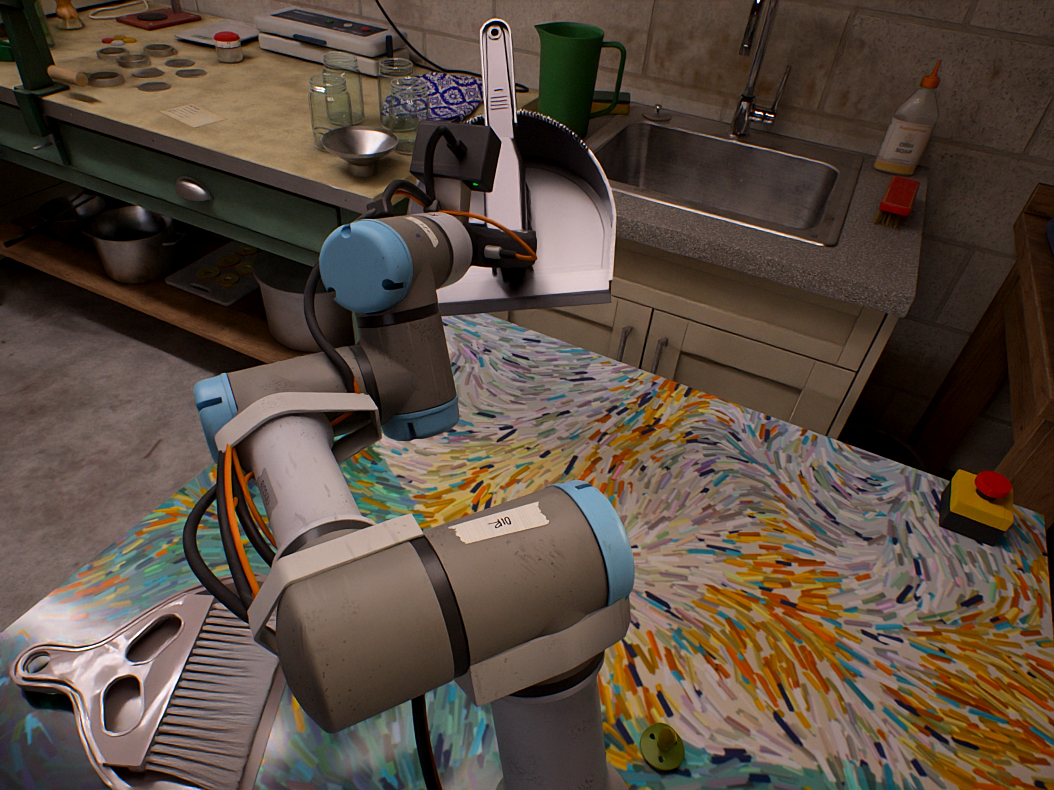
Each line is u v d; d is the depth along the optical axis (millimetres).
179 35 1841
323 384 478
